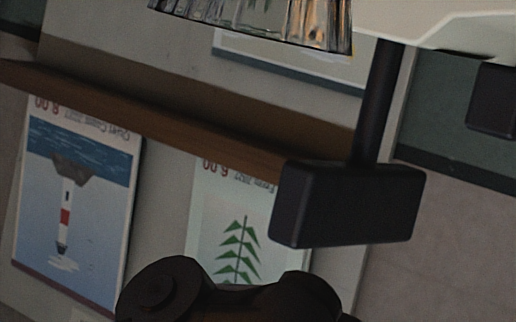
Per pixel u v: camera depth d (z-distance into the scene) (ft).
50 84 5.367
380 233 2.626
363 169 2.506
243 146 4.554
